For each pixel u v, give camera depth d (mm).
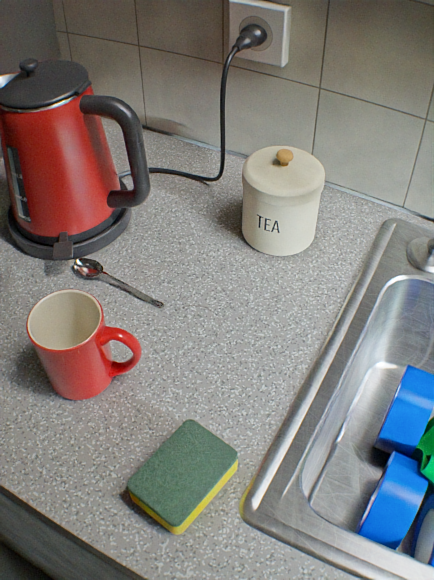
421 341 775
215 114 865
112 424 576
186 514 480
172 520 476
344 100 736
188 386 608
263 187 668
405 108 697
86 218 718
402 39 636
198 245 755
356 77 704
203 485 498
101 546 489
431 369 797
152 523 505
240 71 788
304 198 670
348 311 670
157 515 488
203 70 819
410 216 793
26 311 681
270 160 695
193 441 529
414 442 648
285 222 695
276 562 478
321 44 697
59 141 637
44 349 525
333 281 709
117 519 507
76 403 593
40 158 645
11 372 620
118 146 918
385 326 768
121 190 730
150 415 584
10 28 963
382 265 724
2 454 551
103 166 706
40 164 650
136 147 650
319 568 472
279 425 574
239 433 569
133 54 861
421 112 689
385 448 679
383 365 822
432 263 715
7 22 956
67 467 543
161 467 510
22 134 625
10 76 672
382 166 776
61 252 691
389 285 707
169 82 866
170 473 506
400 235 763
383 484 580
